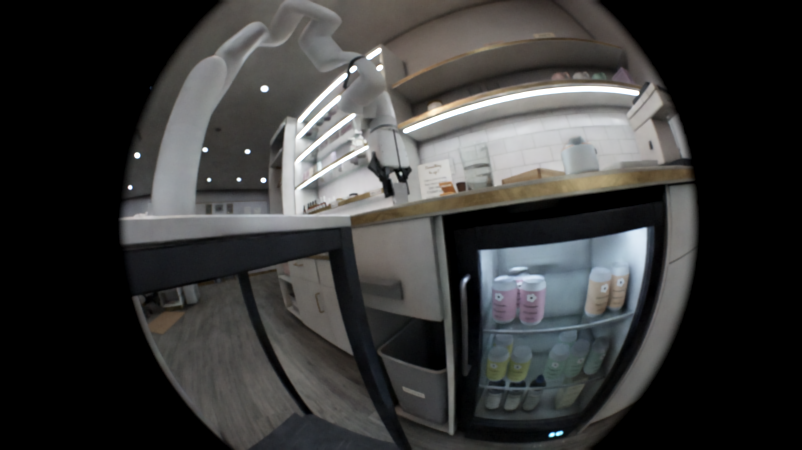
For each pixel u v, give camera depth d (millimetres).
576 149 216
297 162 1455
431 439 349
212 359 483
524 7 419
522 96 534
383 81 349
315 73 1273
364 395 645
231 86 833
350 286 226
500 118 739
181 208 96
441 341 753
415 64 978
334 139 1291
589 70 372
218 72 94
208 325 897
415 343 705
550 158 635
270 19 405
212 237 70
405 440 235
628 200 237
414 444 329
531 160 689
